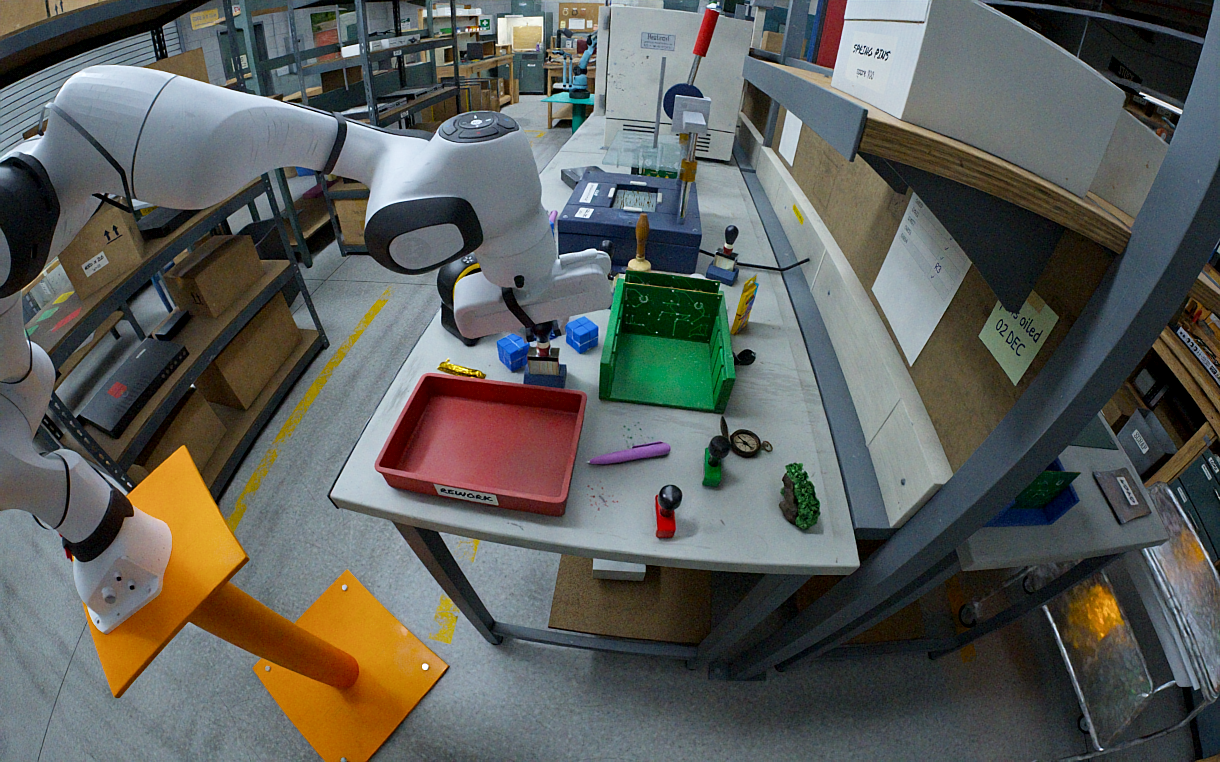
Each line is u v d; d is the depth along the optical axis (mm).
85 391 1607
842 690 1079
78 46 532
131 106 161
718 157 1551
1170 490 686
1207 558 510
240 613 604
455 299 510
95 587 322
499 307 526
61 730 478
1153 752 588
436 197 347
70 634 744
